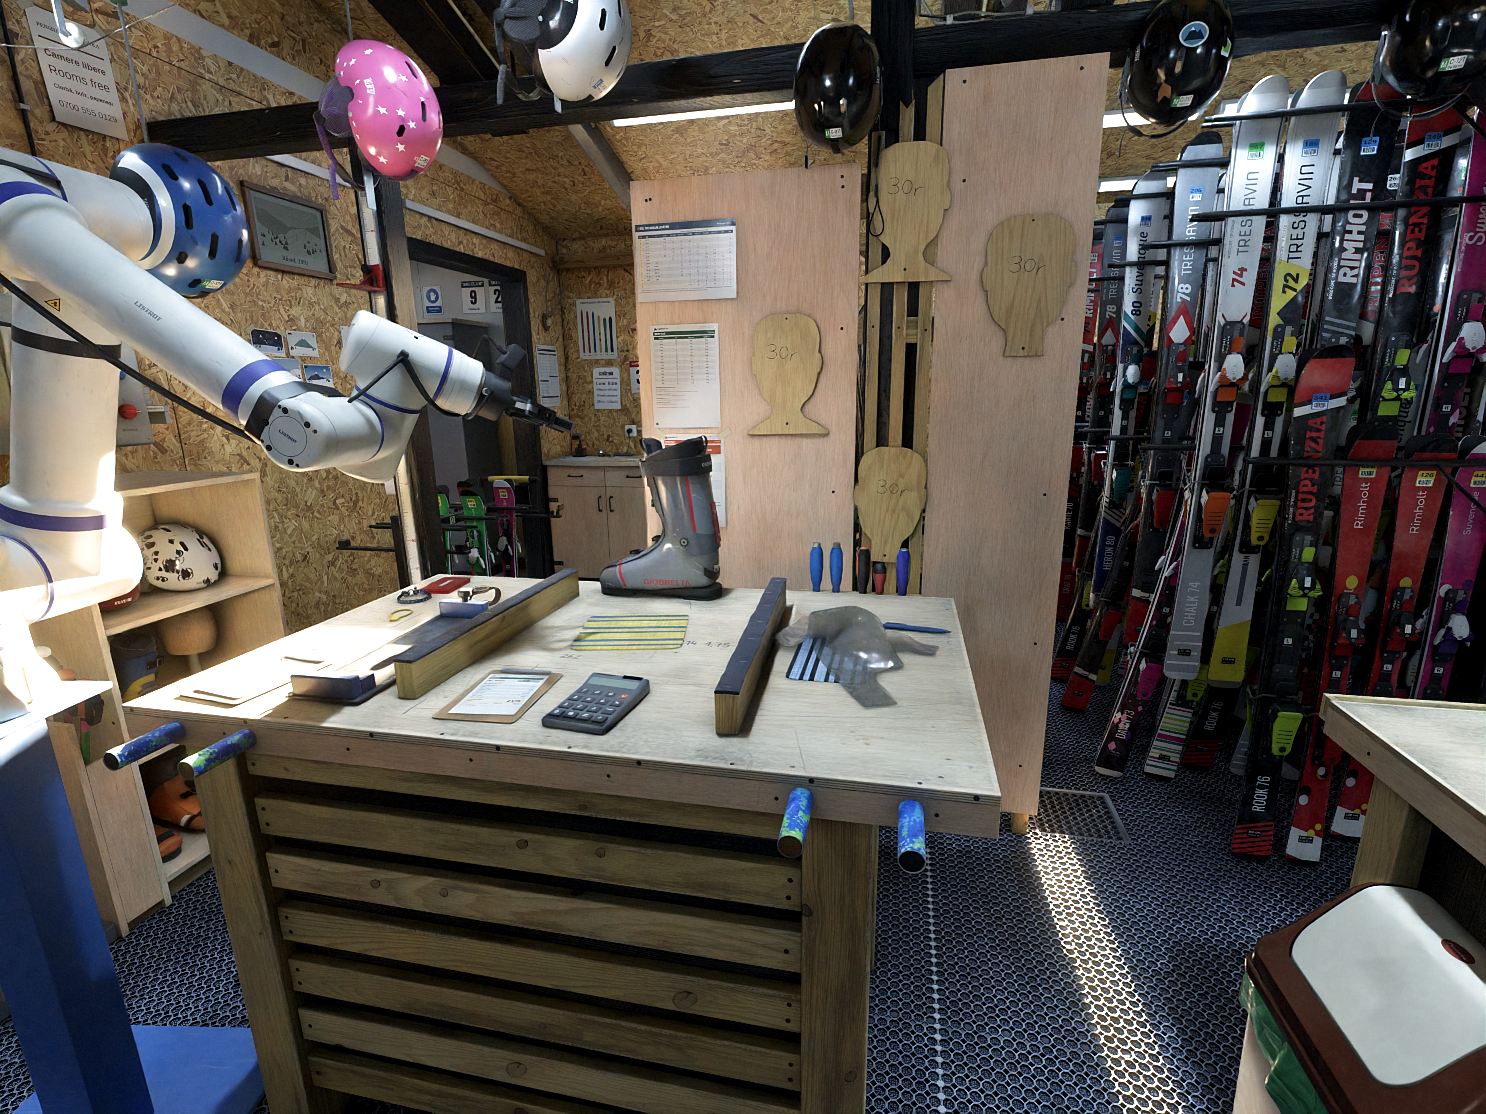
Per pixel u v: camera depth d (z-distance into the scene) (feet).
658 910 3.438
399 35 10.145
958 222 5.990
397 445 3.707
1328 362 5.873
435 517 8.147
